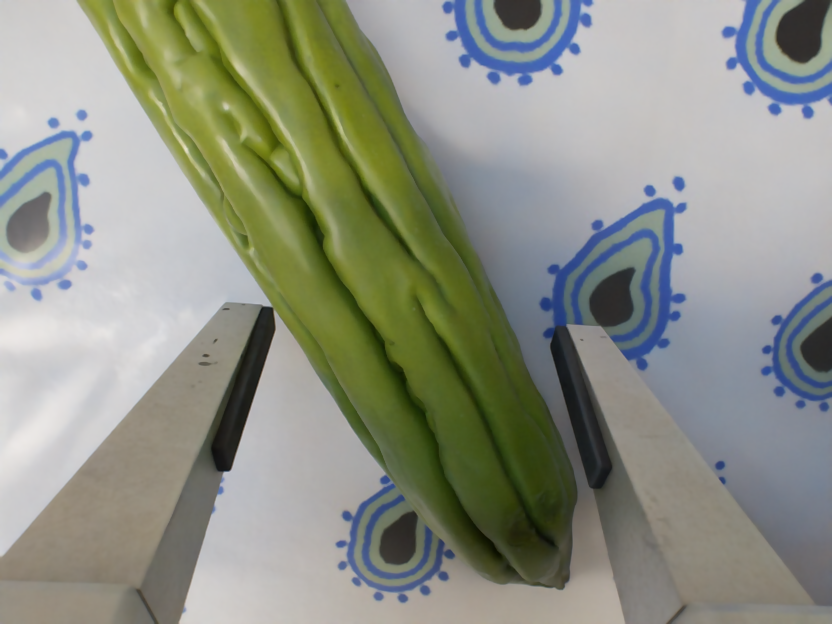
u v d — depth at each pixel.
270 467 0.118
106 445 0.069
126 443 0.069
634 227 0.114
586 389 0.090
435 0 0.108
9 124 0.109
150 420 0.073
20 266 0.111
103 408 0.116
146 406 0.075
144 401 0.076
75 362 0.114
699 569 0.062
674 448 0.077
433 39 0.109
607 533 0.078
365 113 0.076
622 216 0.113
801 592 0.060
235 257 0.112
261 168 0.074
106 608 0.050
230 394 0.082
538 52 0.109
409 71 0.109
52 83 0.108
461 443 0.081
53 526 0.059
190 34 0.072
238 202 0.076
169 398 0.077
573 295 0.115
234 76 0.073
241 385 0.083
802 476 0.120
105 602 0.051
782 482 0.121
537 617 0.123
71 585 0.053
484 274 0.086
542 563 0.090
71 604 0.050
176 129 0.079
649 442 0.078
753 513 0.122
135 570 0.056
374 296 0.076
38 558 0.056
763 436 0.118
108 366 0.114
